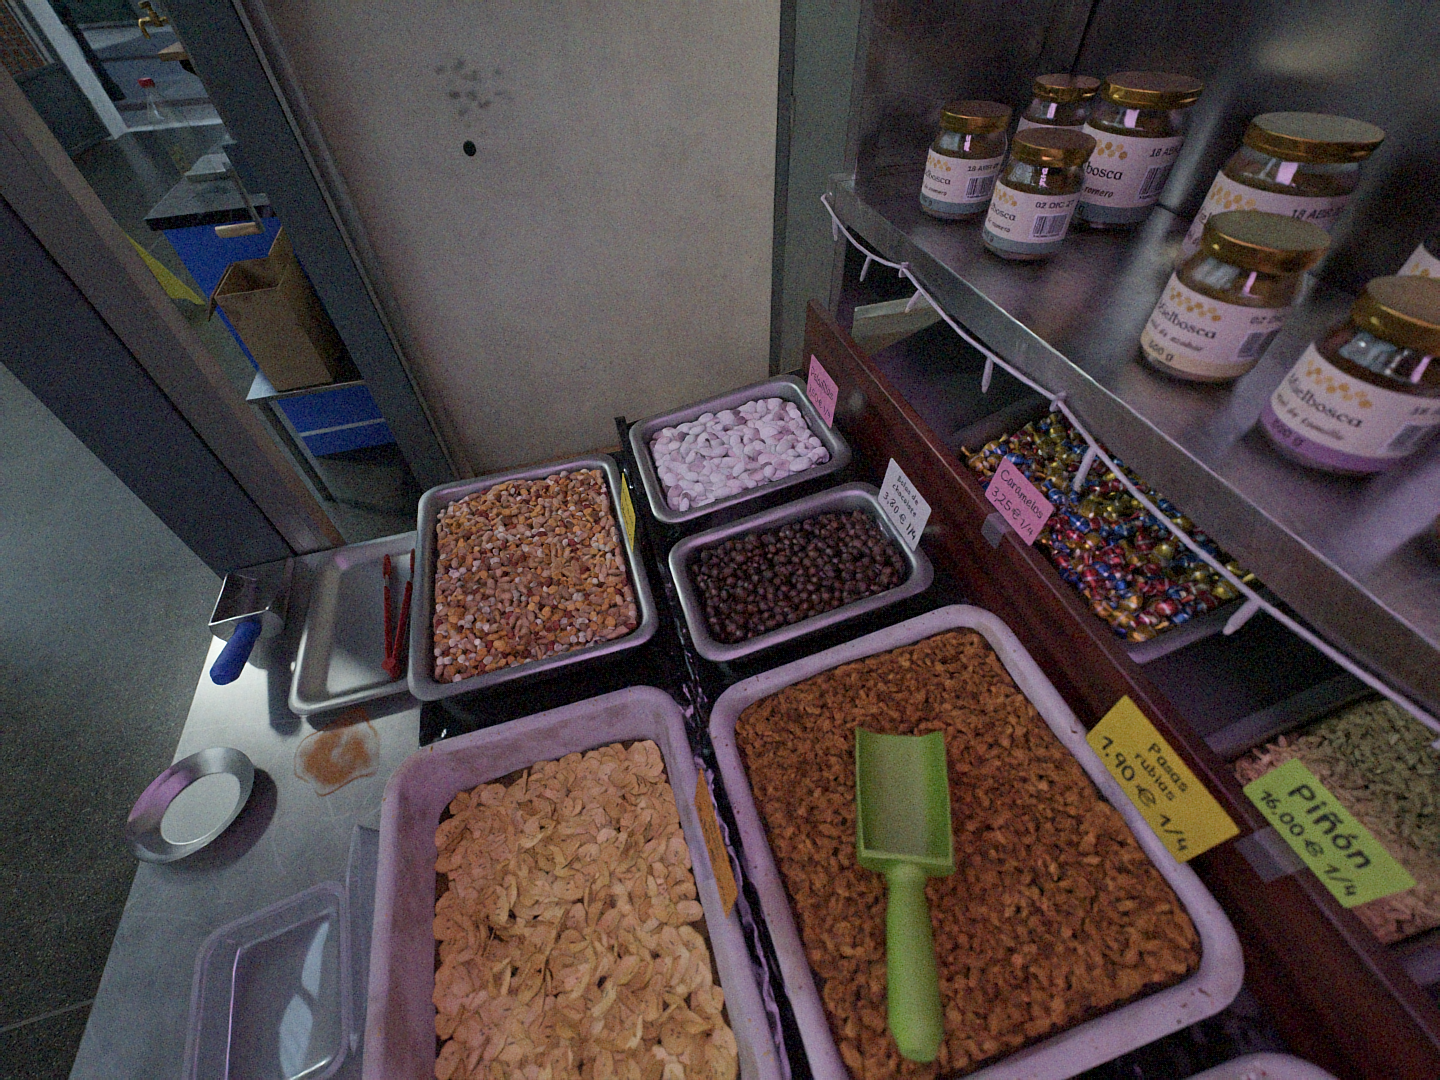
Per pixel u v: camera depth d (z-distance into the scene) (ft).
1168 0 2.112
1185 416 1.418
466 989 1.642
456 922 1.733
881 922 1.405
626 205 5.979
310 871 2.186
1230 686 1.872
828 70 5.673
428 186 5.401
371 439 8.019
